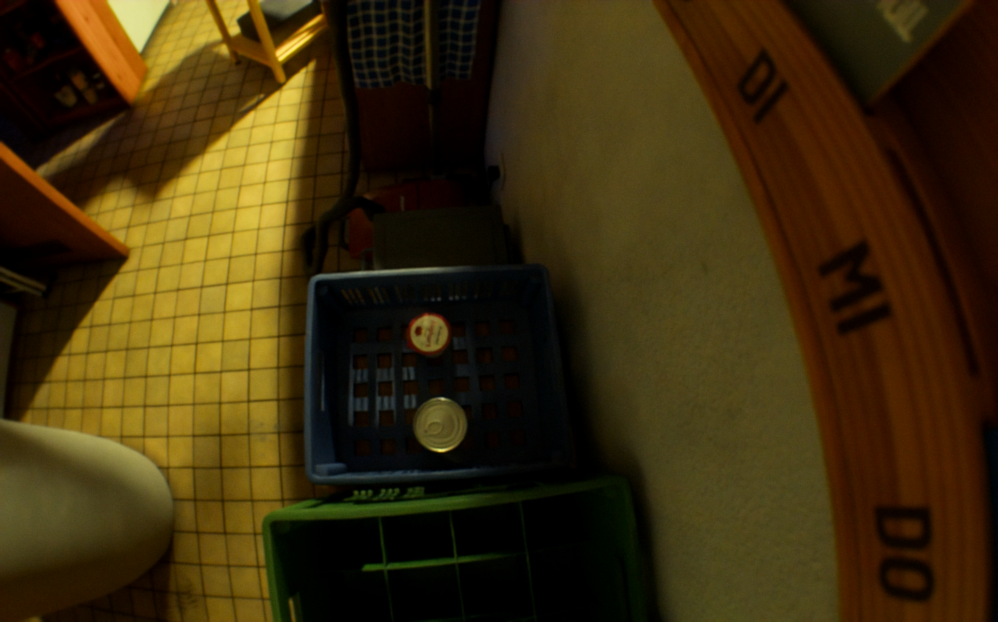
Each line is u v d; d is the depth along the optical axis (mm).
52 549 555
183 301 1327
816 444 205
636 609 394
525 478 650
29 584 471
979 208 97
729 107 183
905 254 103
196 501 1127
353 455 654
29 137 1443
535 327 710
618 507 445
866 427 122
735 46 167
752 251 255
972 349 91
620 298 482
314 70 1716
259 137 1572
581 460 676
